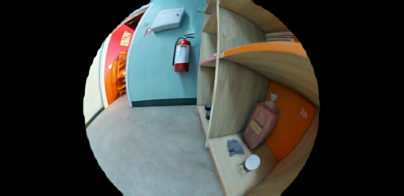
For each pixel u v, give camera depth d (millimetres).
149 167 211
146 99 799
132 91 678
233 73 241
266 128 214
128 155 192
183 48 499
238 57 140
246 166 157
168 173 224
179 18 247
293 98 113
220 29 140
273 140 237
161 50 560
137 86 678
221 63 217
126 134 340
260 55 69
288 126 142
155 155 307
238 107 319
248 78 260
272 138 251
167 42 521
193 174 249
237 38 163
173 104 918
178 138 479
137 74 603
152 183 117
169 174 219
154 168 220
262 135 231
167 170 240
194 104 975
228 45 183
